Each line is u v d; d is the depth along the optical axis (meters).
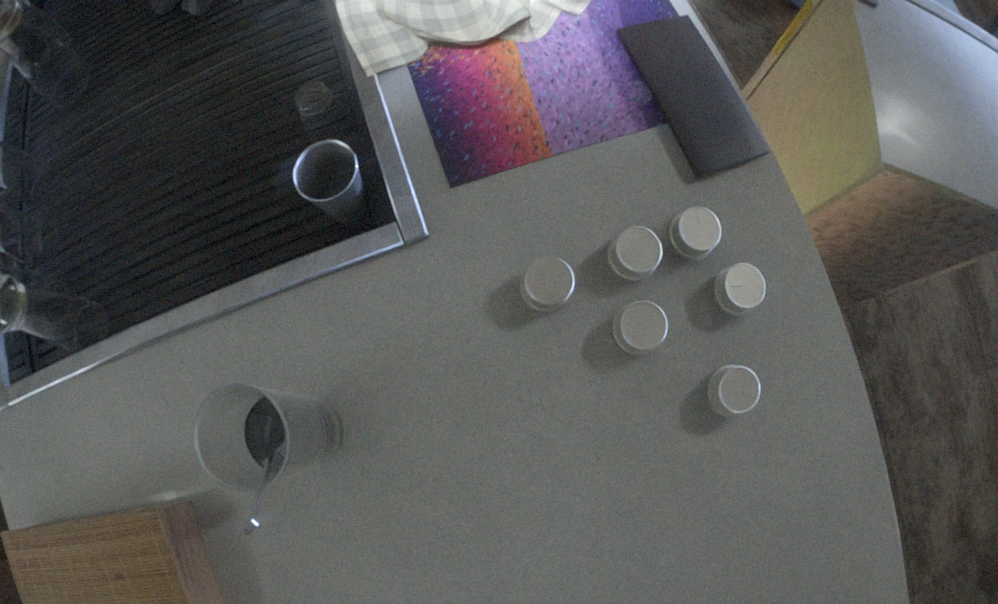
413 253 0.494
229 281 0.537
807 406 0.474
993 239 0.779
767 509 0.457
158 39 0.592
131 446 0.459
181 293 0.534
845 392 0.476
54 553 0.375
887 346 1.494
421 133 0.514
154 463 0.457
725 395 0.447
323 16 0.593
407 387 0.474
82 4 0.611
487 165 0.506
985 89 0.717
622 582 0.446
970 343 1.498
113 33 0.597
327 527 0.452
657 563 0.449
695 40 0.523
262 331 0.480
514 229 0.499
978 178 0.680
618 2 0.542
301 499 0.456
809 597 0.441
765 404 0.474
